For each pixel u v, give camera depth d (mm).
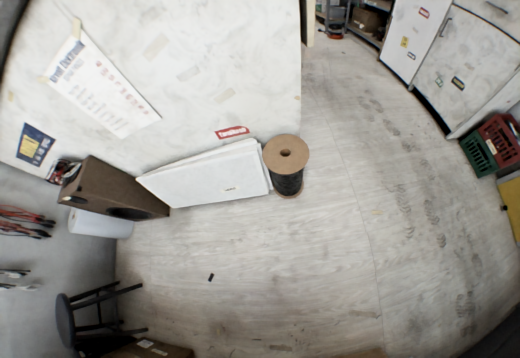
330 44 1251
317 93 959
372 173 683
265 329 527
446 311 345
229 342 523
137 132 384
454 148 601
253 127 472
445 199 534
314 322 503
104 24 113
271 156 483
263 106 395
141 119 343
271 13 179
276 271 619
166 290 667
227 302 601
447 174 570
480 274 332
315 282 569
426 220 534
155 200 741
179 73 260
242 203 767
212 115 398
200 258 703
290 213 701
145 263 750
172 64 237
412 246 516
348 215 641
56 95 166
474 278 341
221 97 347
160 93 292
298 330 502
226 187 668
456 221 478
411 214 566
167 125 394
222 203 790
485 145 405
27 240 273
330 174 729
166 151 506
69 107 213
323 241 626
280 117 443
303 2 170
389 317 431
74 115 239
